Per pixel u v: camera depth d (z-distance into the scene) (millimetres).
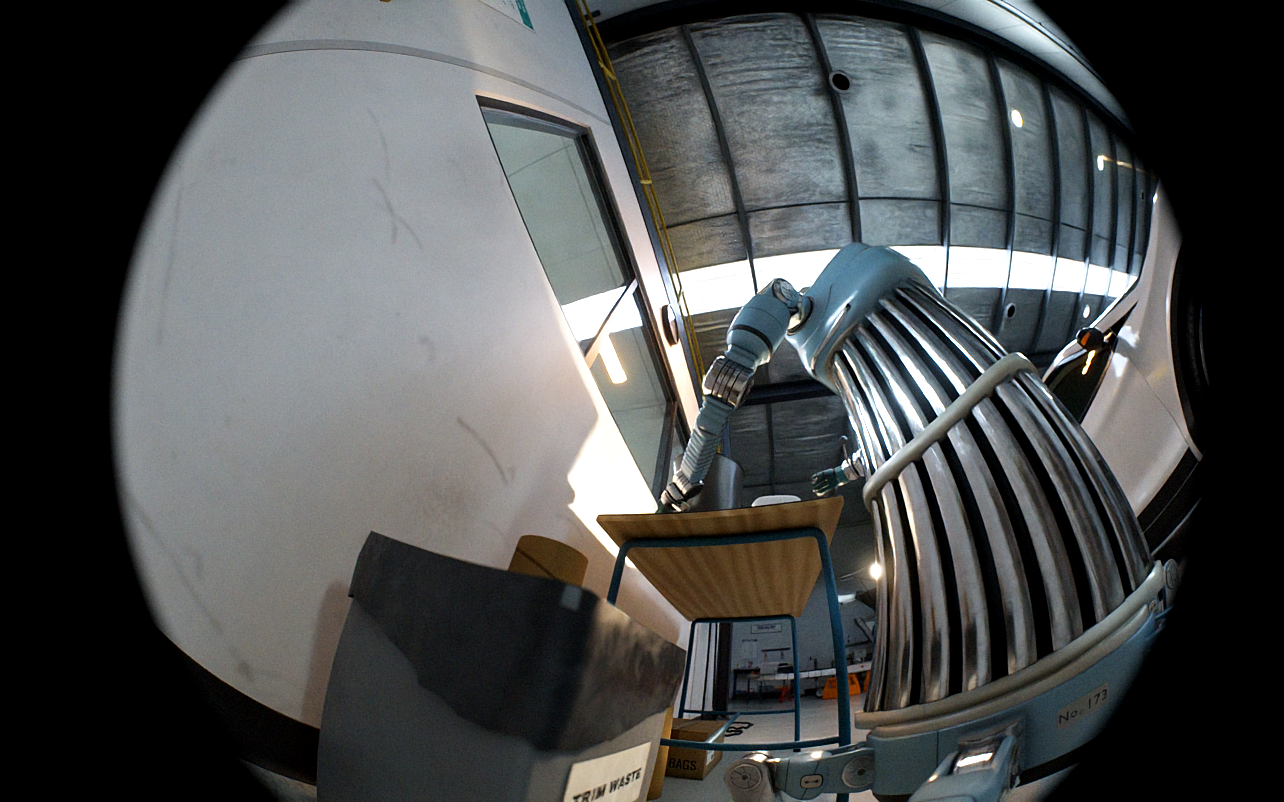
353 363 287
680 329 2672
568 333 883
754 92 2641
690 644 1303
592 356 1073
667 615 1334
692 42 2178
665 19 1873
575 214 1990
